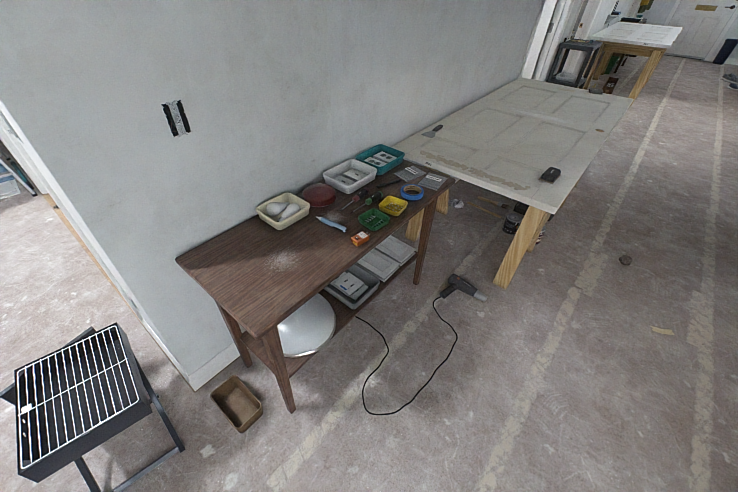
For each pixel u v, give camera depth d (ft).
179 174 3.472
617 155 11.563
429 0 5.348
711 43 22.650
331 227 4.265
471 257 7.478
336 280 5.717
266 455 4.454
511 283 6.893
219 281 3.530
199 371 5.008
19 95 2.346
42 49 2.333
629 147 12.081
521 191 5.028
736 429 4.785
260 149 4.113
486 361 5.544
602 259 7.484
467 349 5.710
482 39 7.342
